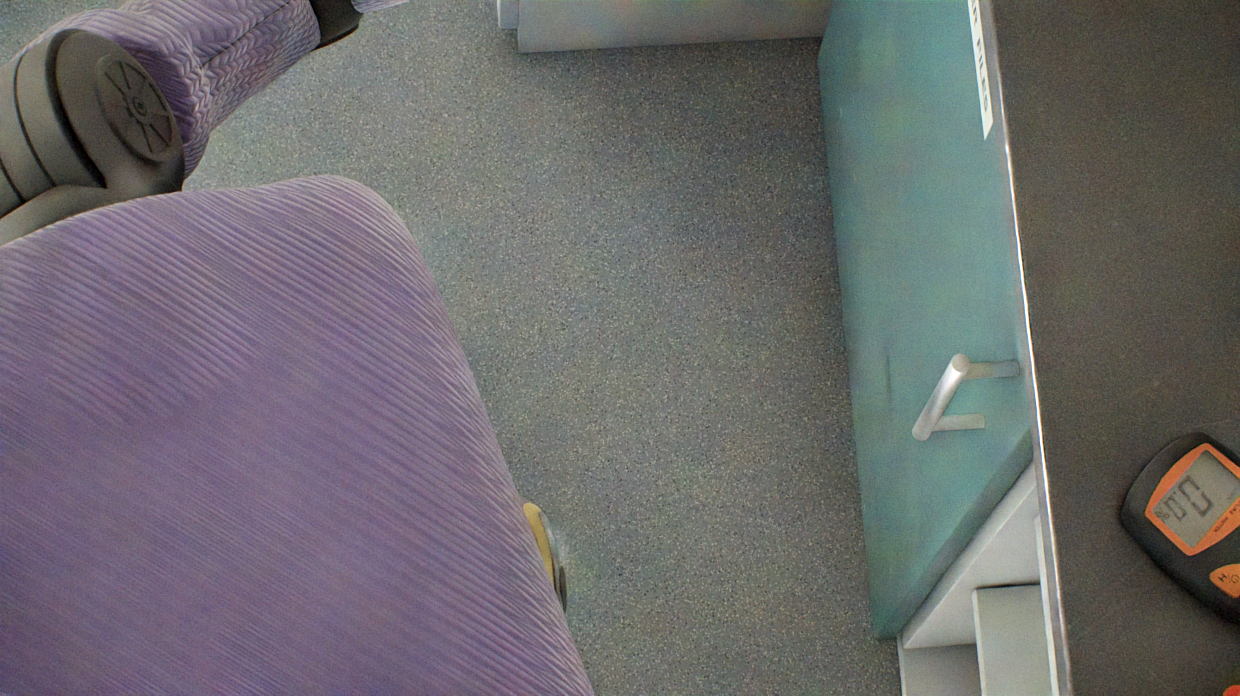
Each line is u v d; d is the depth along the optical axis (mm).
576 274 2548
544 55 2602
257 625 1290
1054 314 1611
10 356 1309
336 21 1667
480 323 2532
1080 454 1589
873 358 2293
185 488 1304
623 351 2530
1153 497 1556
